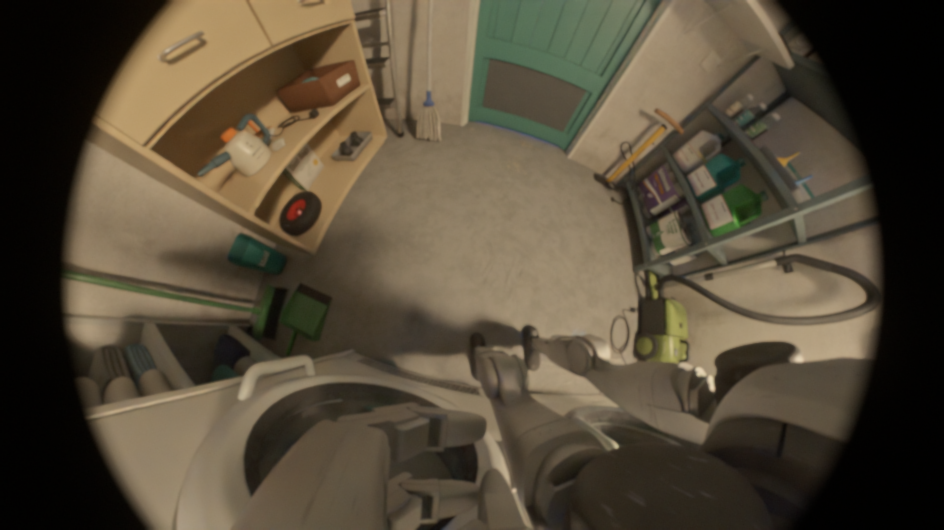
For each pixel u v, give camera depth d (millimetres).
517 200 852
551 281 756
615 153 839
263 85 249
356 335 608
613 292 784
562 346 401
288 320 570
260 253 471
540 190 894
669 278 591
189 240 216
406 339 630
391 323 639
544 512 62
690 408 94
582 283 773
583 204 915
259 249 462
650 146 666
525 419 157
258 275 569
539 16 322
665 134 547
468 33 424
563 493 67
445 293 692
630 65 347
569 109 748
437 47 501
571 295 750
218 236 331
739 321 320
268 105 318
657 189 713
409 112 922
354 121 710
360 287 658
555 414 153
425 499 65
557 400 548
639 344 679
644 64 310
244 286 492
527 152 982
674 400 113
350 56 360
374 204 763
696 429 76
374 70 608
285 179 582
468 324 671
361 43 437
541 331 693
